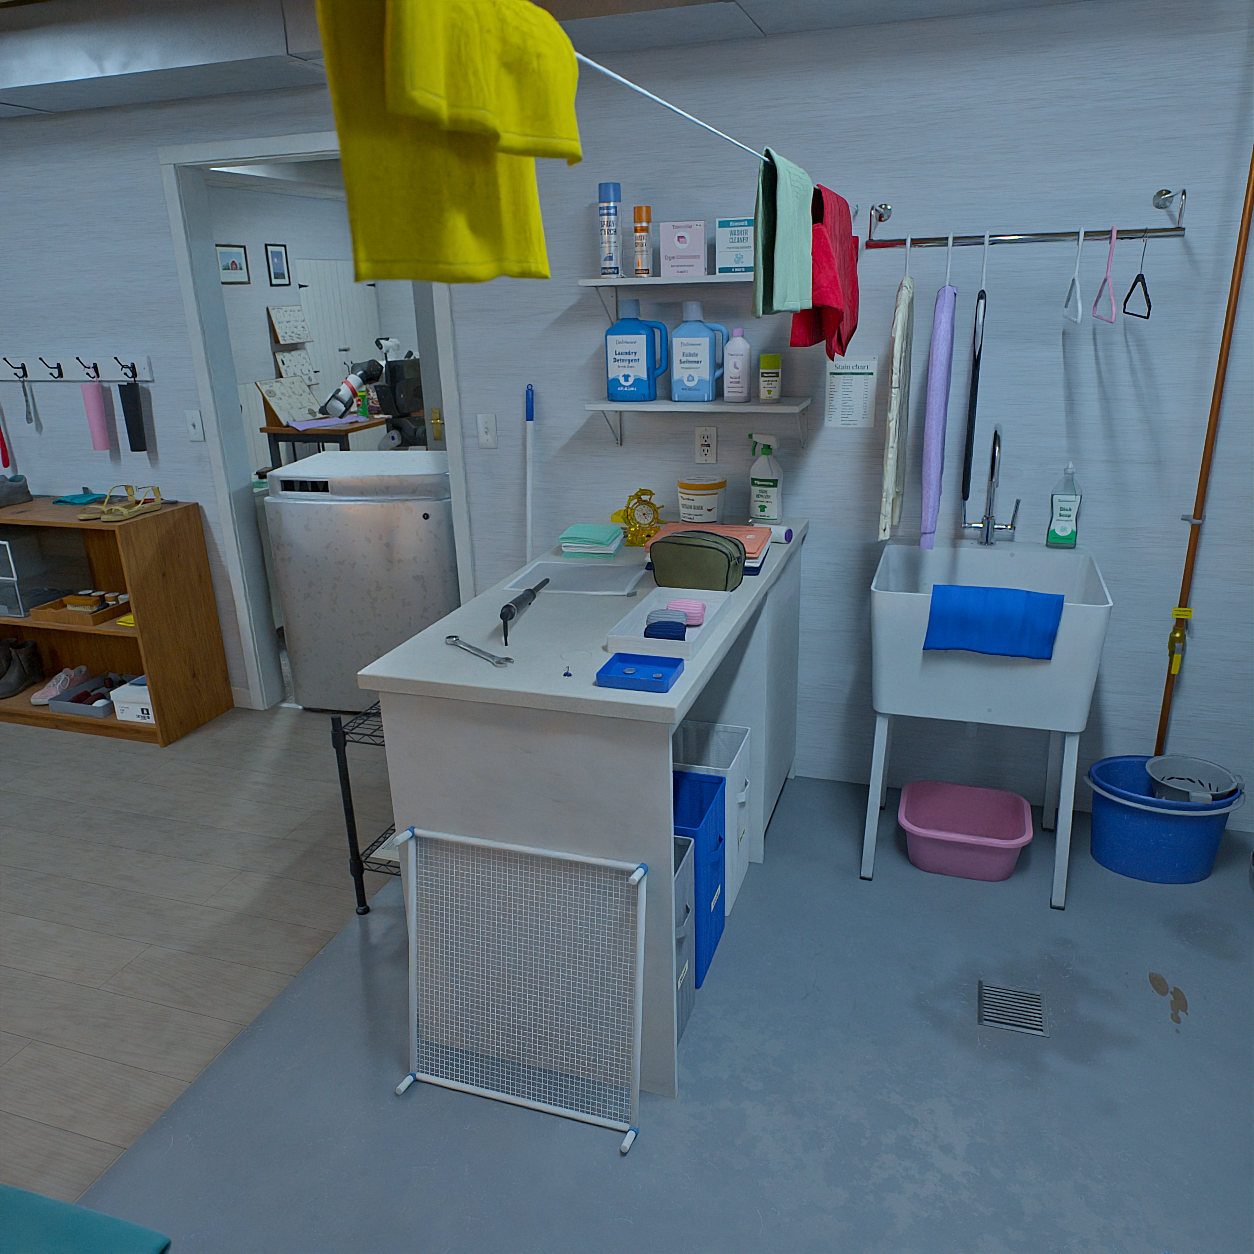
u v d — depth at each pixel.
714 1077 2.088
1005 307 2.693
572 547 2.676
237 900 2.751
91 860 2.969
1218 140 2.425
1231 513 2.681
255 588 3.896
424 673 1.899
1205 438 2.643
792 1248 1.714
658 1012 1.978
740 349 2.794
